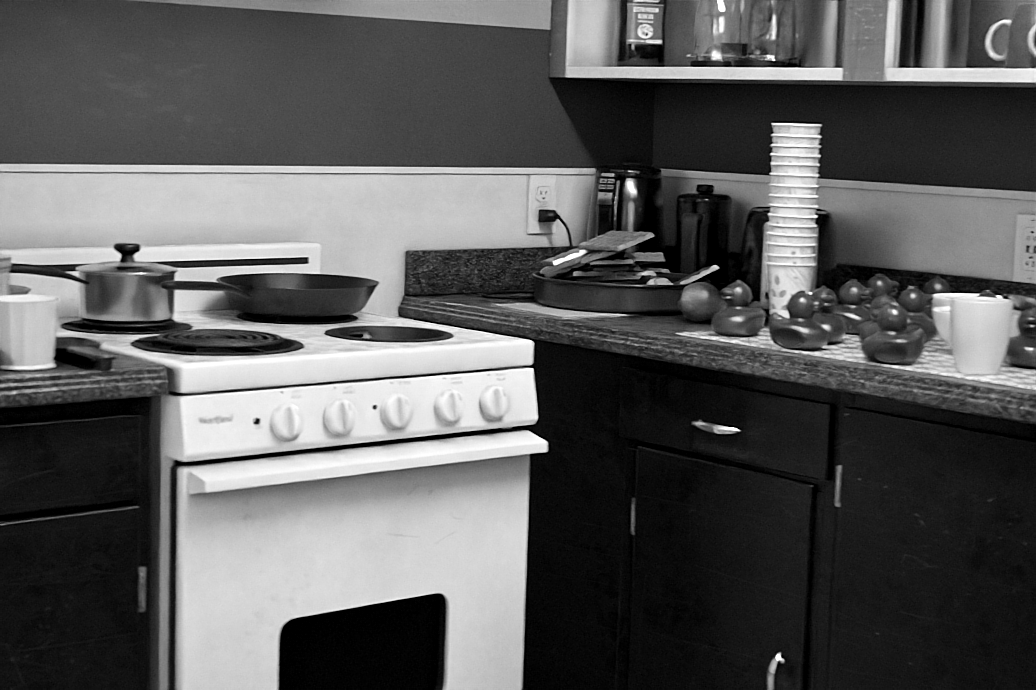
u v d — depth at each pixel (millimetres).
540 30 3632
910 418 2637
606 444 3128
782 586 2834
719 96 3712
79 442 2418
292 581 2623
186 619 2519
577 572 3201
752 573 2879
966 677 2586
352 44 3356
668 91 3818
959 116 3282
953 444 2581
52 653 2428
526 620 3311
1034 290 3170
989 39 2975
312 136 3324
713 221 3544
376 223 3435
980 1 3228
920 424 2622
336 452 2646
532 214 3666
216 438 2510
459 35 3508
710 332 3027
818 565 2791
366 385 2673
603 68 3540
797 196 3039
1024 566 2504
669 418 2998
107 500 2454
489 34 3553
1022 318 2706
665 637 3032
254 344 2640
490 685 2883
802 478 2806
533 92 3639
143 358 2551
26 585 2393
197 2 3146
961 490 2575
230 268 3167
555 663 3258
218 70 3187
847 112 3470
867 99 3433
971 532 2566
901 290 3372
